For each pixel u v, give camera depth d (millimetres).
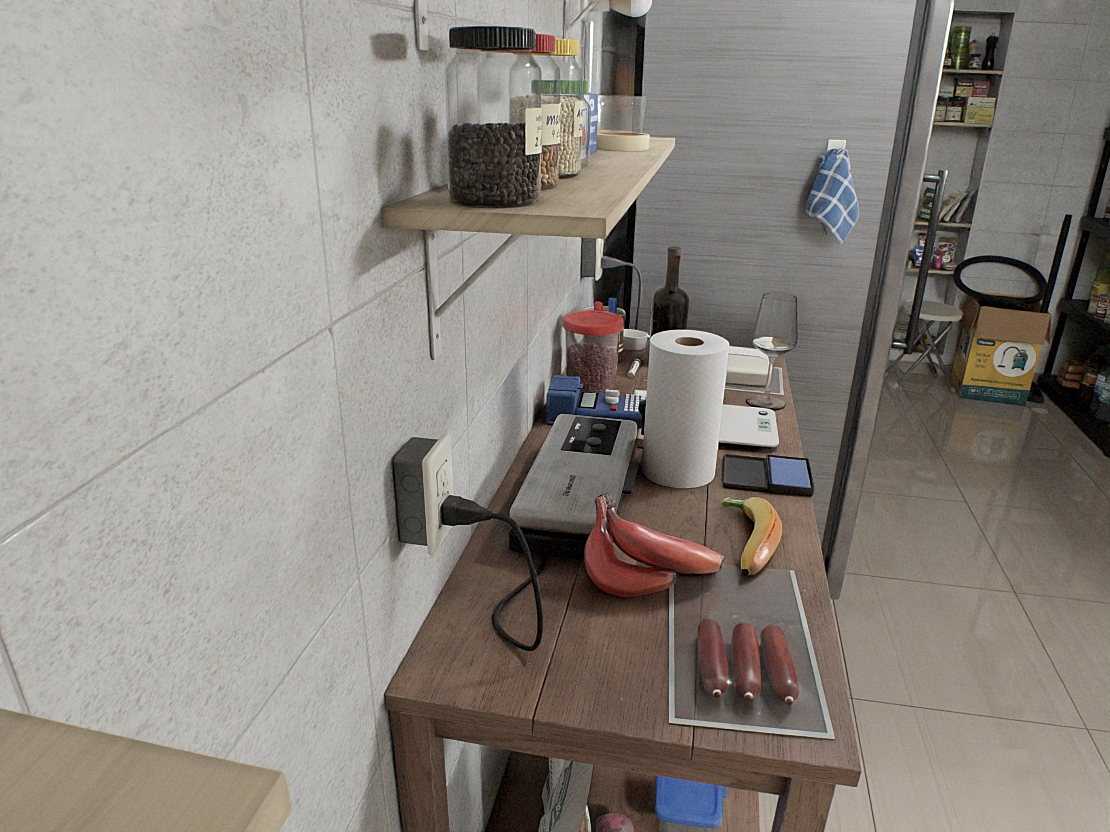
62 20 345
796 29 1717
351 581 730
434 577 978
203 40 445
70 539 384
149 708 456
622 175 975
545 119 800
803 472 1290
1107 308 3637
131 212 404
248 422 534
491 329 1128
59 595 380
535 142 714
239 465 528
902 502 3026
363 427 724
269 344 551
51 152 349
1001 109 3761
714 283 1986
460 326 983
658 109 1845
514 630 936
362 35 640
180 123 434
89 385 387
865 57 1711
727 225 1921
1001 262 4019
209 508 499
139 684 445
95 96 370
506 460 1300
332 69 597
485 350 1108
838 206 1765
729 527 1156
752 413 1502
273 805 229
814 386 2040
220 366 496
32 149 338
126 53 387
